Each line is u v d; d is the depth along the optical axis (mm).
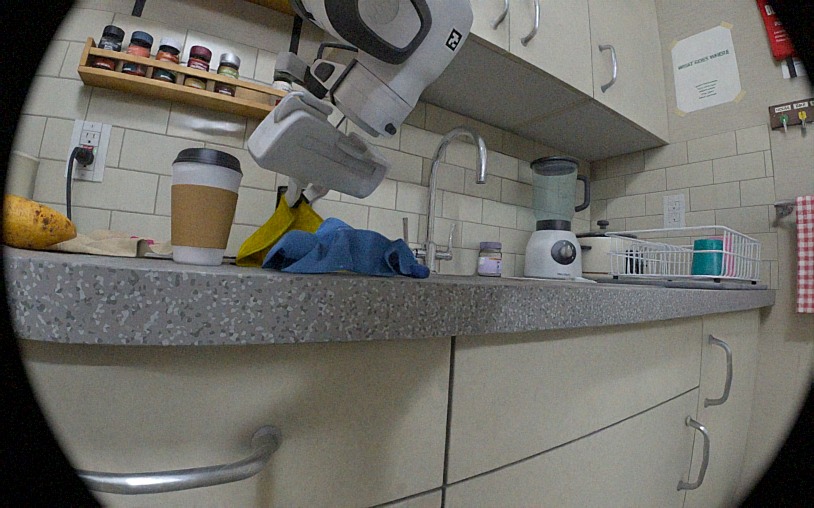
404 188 970
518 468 358
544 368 384
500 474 344
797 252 841
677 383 570
